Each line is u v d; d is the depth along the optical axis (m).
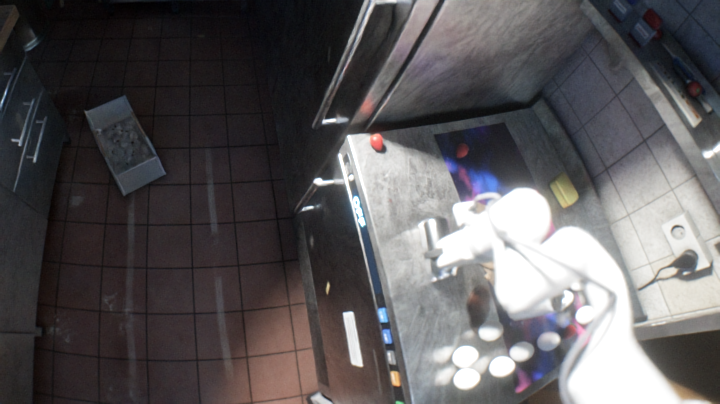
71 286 1.147
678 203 0.353
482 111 0.870
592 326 0.157
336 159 0.874
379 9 0.654
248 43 2.252
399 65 0.650
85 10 2.372
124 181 1.398
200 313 1.142
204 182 1.570
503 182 0.697
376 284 0.592
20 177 1.052
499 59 0.683
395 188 0.699
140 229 1.375
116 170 1.487
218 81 2.014
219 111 1.867
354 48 0.666
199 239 1.371
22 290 0.894
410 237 0.616
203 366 0.982
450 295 0.518
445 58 0.652
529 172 0.713
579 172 0.659
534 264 0.256
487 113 0.887
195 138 1.737
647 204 0.437
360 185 0.713
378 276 0.590
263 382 0.946
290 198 1.351
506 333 0.436
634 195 0.481
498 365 0.369
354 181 0.750
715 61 0.311
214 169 1.622
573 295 0.458
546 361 0.366
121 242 1.322
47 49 2.080
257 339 1.076
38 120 1.251
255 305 1.179
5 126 0.994
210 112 1.858
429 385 0.390
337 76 0.734
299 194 1.219
